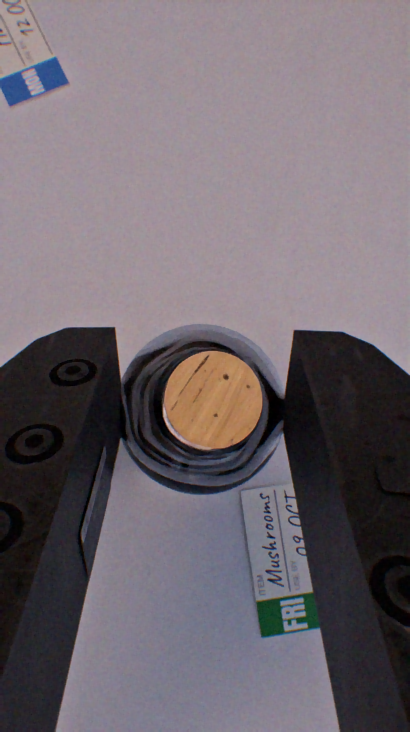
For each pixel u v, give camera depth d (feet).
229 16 0.636
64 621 0.213
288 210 0.607
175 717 0.527
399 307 0.598
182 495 0.557
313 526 0.256
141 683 0.530
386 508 0.200
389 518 0.196
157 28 0.628
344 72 0.634
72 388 0.265
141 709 0.527
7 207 0.589
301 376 0.293
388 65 0.639
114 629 0.535
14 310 0.574
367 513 0.197
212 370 0.243
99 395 0.276
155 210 0.598
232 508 0.558
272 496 0.557
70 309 0.577
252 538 0.550
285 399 0.349
